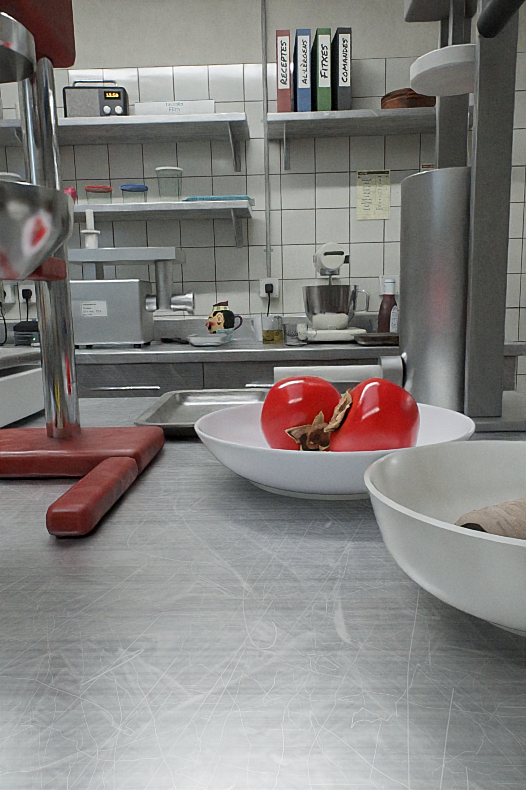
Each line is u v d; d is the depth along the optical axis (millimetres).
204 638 252
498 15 533
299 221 2602
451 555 217
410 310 701
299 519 389
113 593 294
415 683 219
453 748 187
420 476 327
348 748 188
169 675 227
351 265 2624
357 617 266
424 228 672
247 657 237
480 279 638
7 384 698
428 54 653
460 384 680
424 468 330
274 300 2657
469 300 644
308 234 2609
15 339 2534
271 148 2559
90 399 943
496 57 605
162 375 2042
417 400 706
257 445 545
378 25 2474
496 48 604
